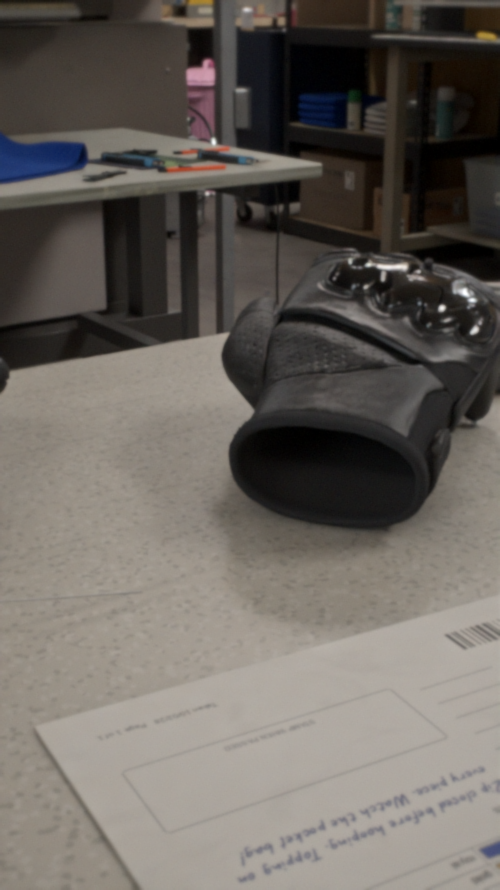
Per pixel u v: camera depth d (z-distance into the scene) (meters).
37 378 0.683
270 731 0.355
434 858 0.303
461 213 5.167
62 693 0.377
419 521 0.499
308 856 0.304
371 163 5.216
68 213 3.079
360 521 0.488
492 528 0.493
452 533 0.488
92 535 0.486
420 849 0.307
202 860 0.303
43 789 0.331
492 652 0.398
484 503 0.517
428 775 0.335
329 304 0.538
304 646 0.404
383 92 5.622
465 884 0.295
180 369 0.700
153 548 0.475
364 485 0.504
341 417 0.465
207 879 0.296
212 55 8.074
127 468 0.554
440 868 0.300
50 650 0.401
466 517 0.503
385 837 0.311
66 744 0.349
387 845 0.308
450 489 0.531
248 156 2.360
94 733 0.354
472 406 0.602
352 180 5.280
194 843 0.309
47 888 0.295
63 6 2.737
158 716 0.363
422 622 0.417
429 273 0.548
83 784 0.332
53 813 0.322
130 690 0.378
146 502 0.518
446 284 0.539
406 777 0.335
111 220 3.273
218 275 3.619
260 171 2.274
